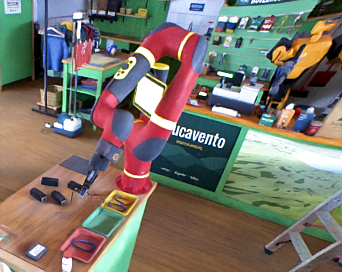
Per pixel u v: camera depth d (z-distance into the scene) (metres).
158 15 5.804
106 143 1.115
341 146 2.460
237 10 4.041
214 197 3.282
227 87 2.850
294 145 2.643
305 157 2.651
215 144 2.986
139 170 1.583
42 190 1.607
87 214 1.477
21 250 1.261
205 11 5.444
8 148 3.913
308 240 2.916
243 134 2.796
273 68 4.159
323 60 5.129
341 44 2.898
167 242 2.752
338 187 2.661
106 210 1.479
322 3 4.904
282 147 2.698
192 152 3.146
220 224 3.007
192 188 3.352
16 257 1.230
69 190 1.625
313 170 2.675
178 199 3.292
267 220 3.116
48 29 4.198
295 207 2.921
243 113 2.806
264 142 2.752
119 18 6.171
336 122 2.447
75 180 1.705
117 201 1.573
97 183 1.697
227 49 4.289
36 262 1.215
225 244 2.786
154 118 1.250
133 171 1.594
